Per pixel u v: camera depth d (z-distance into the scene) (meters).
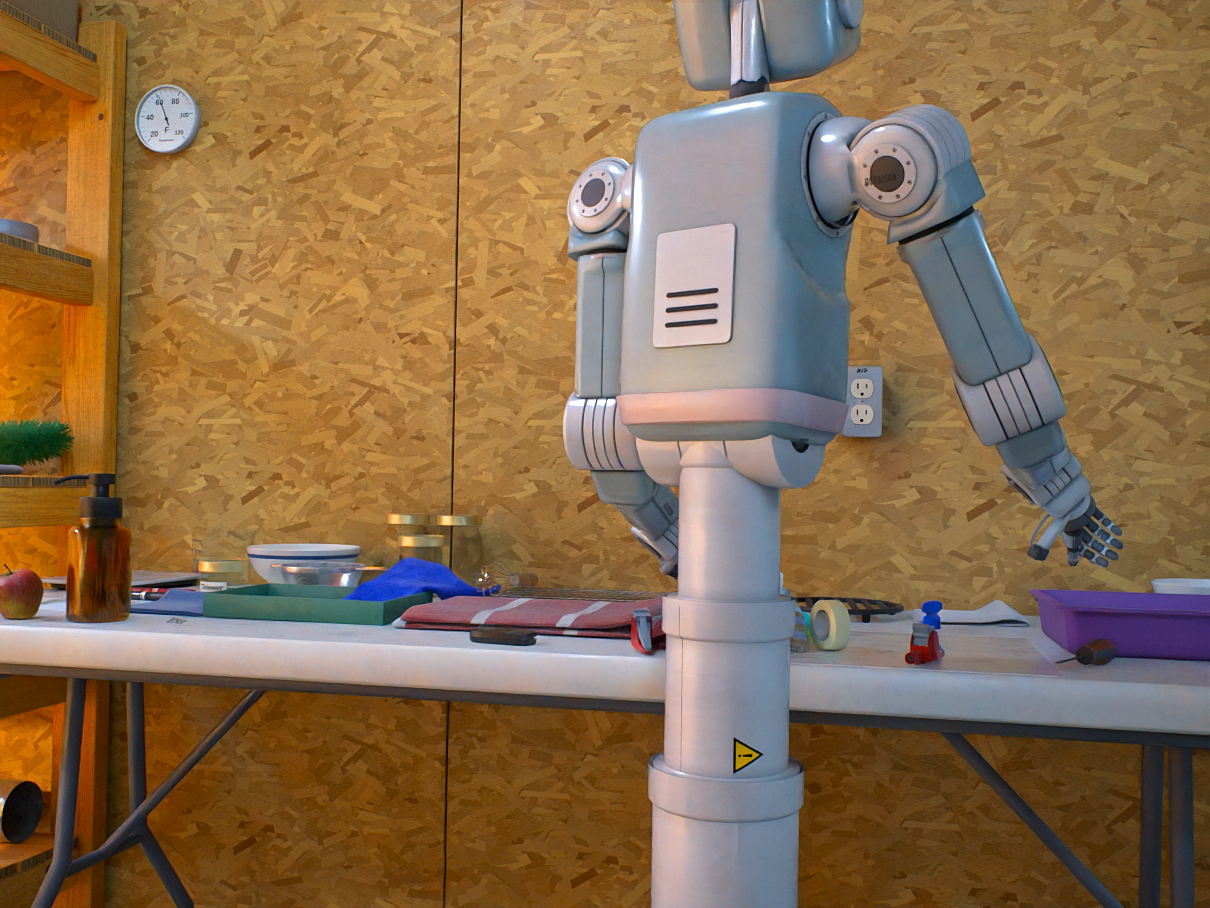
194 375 2.027
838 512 1.770
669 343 0.995
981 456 1.724
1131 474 1.677
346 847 1.941
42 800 2.011
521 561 1.883
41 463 2.093
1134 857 1.663
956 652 1.280
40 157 2.109
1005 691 1.121
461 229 1.920
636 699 1.206
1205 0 1.669
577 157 1.878
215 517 2.011
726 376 0.960
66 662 1.359
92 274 2.013
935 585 1.735
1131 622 1.258
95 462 2.011
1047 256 1.710
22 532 2.099
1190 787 1.290
